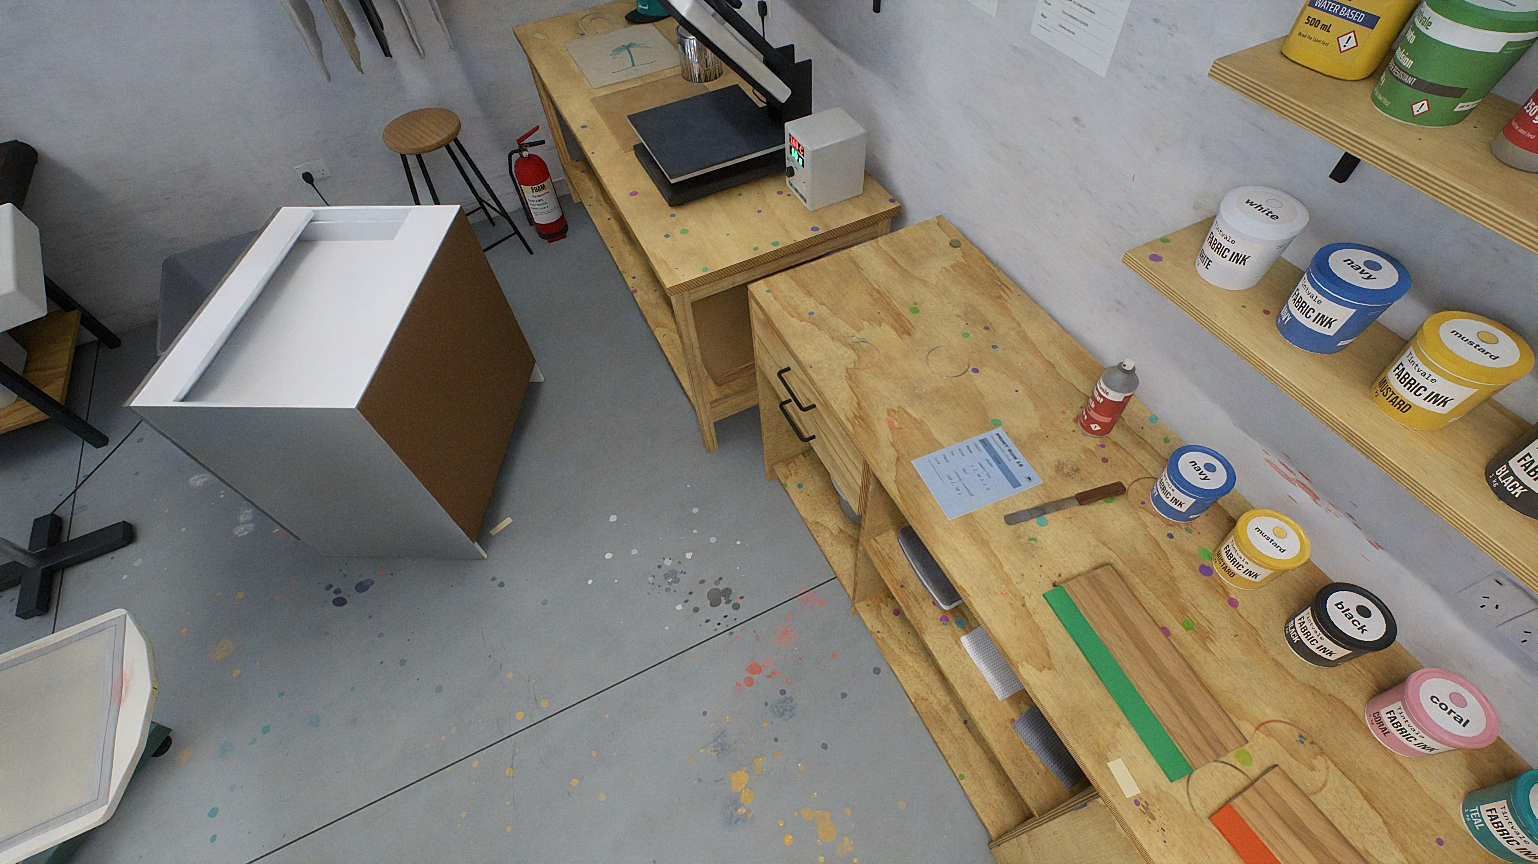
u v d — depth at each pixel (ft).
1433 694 3.193
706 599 7.141
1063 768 4.569
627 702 6.558
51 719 3.904
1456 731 3.096
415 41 7.599
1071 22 4.138
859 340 5.196
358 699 6.690
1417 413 2.802
